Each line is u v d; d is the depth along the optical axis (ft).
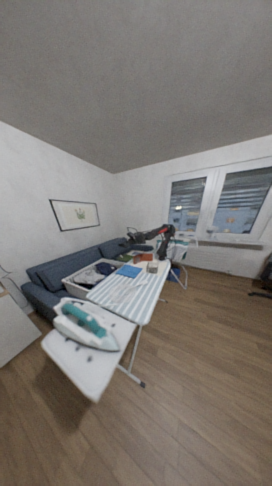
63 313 1.378
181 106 2.532
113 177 6.721
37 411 2.048
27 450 1.708
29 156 3.319
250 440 1.726
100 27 1.429
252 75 1.993
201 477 1.496
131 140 3.643
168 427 1.853
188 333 3.278
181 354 2.799
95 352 1.145
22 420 1.962
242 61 1.801
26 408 2.084
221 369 2.510
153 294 1.881
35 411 2.048
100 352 1.143
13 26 1.399
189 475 1.510
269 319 3.613
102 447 1.711
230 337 3.137
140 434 1.802
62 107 2.461
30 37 1.489
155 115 2.742
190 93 2.261
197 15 1.365
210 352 2.819
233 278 5.860
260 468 1.537
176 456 1.630
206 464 1.572
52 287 3.512
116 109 2.551
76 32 1.461
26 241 3.582
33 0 1.236
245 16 1.384
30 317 3.977
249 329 3.331
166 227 2.669
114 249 6.289
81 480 1.502
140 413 1.991
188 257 6.459
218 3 1.291
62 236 4.586
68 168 4.358
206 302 4.373
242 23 1.435
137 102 2.407
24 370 2.603
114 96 2.269
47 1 1.244
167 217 6.261
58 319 1.330
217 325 3.479
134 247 7.874
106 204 6.593
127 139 3.588
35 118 2.712
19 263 3.518
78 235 5.250
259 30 1.496
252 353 2.771
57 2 1.252
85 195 5.231
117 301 1.739
